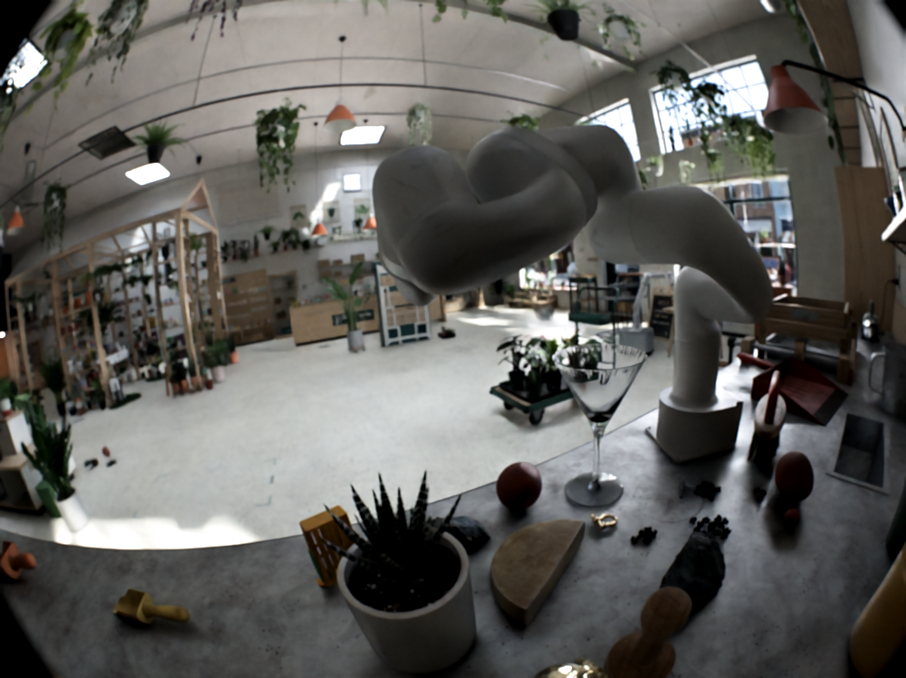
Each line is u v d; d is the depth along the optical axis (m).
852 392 0.431
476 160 0.283
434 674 0.191
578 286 8.468
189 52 2.698
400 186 0.232
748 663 0.115
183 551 0.290
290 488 1.955
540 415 2.665
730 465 0.394
